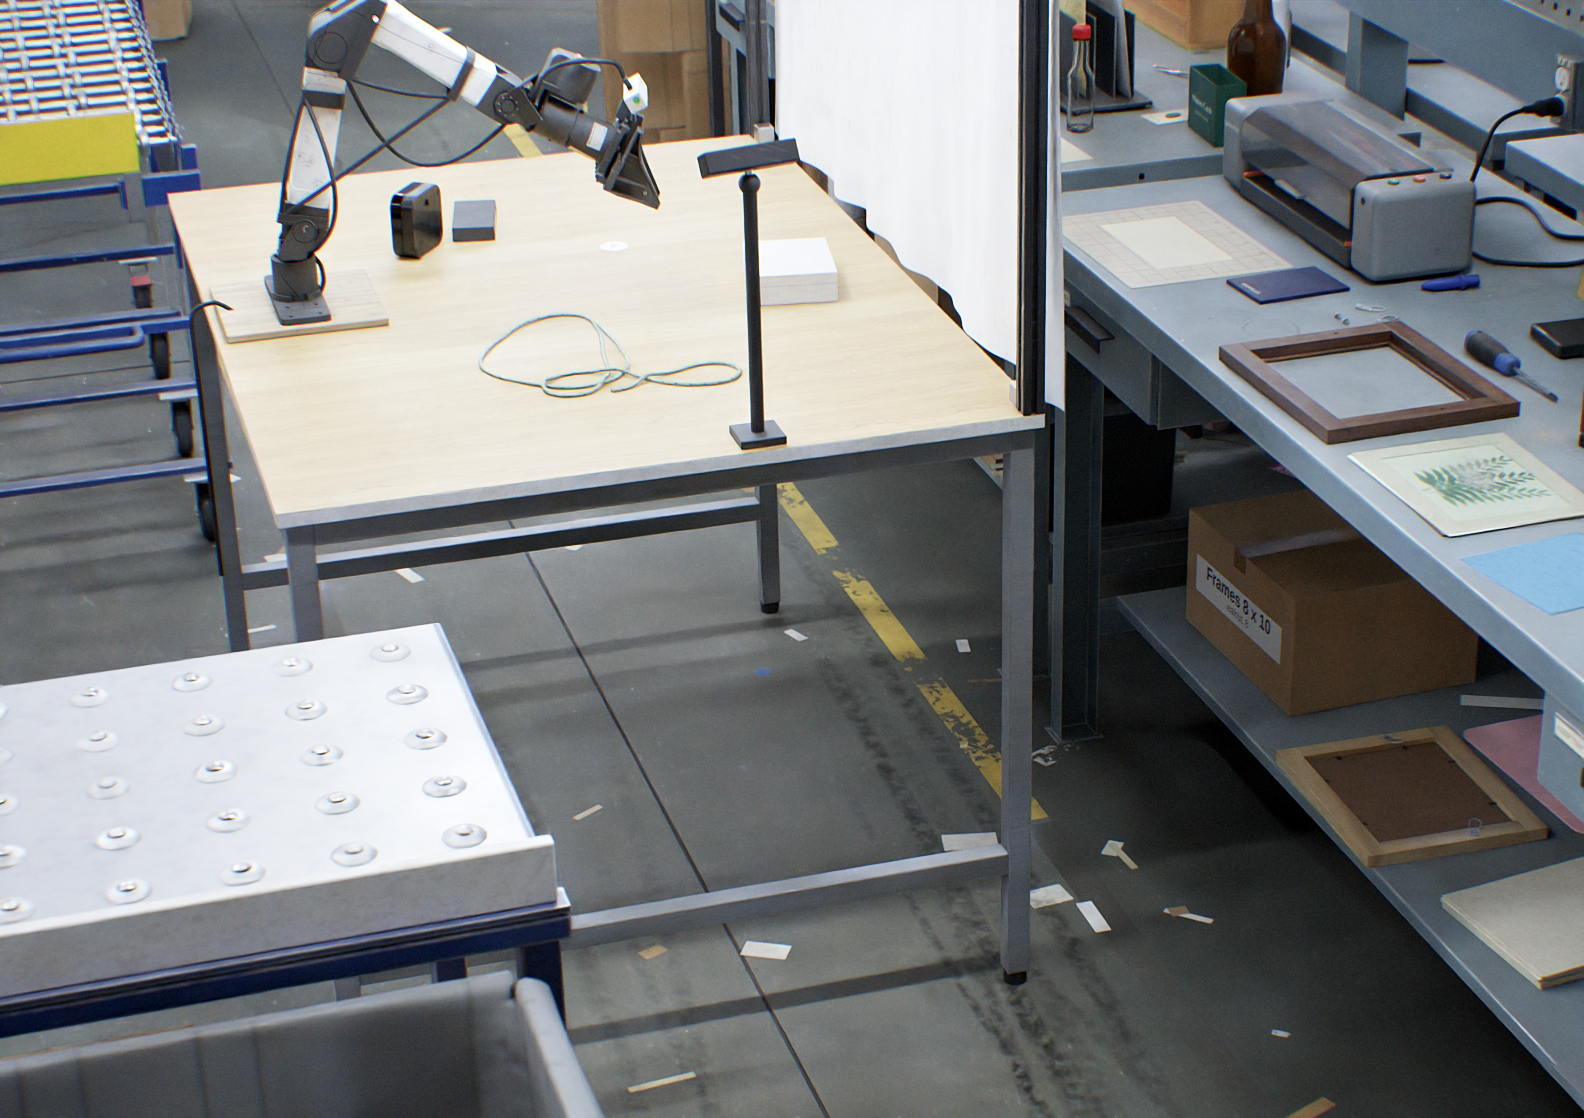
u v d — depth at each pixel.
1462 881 4.009
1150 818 4.683
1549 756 3.204
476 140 8.047
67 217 7.495
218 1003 4.244
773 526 5.298
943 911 4.441
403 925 2.886
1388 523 3.476
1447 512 3.479
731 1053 4.113
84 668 5.211
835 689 5.098
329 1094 2.831
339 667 3.418
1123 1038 4.133
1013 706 4.062
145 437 6.169
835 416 3.882
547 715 5.026
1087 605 4.872
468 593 5.465
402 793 3.149
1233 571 4.545
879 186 4.502
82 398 5.921
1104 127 4.914
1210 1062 4.076
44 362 6.572
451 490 3.680
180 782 3.177
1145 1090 4.020
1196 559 4.668
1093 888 4.494
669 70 7.379
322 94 4.124
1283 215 4.428
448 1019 2.840
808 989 4.255
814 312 4.238
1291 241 4.378
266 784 3.170
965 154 4.118
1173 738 4.921
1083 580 4.850
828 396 3.946
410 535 5.703
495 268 4.429
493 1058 2.866
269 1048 2.792
